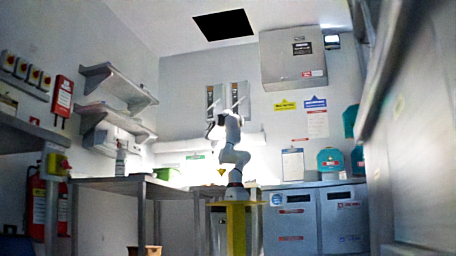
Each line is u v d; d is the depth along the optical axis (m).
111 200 2.985
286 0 3.154
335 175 3.349
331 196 2.669
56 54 2.382
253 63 3.873
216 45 4.001
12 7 1.903
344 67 3.586
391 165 0.755
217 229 2.881
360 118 1.046
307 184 2.700
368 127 1.083
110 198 2.973
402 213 0.655
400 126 0.638
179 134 3.898
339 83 3.559
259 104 3.736
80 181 2.385
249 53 3.917
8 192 1.837
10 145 1.264
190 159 3.780
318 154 3.379
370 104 0.803
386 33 0.522
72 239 2.327
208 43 3.947
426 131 0.468
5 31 1.855
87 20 2.782
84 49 2.741
